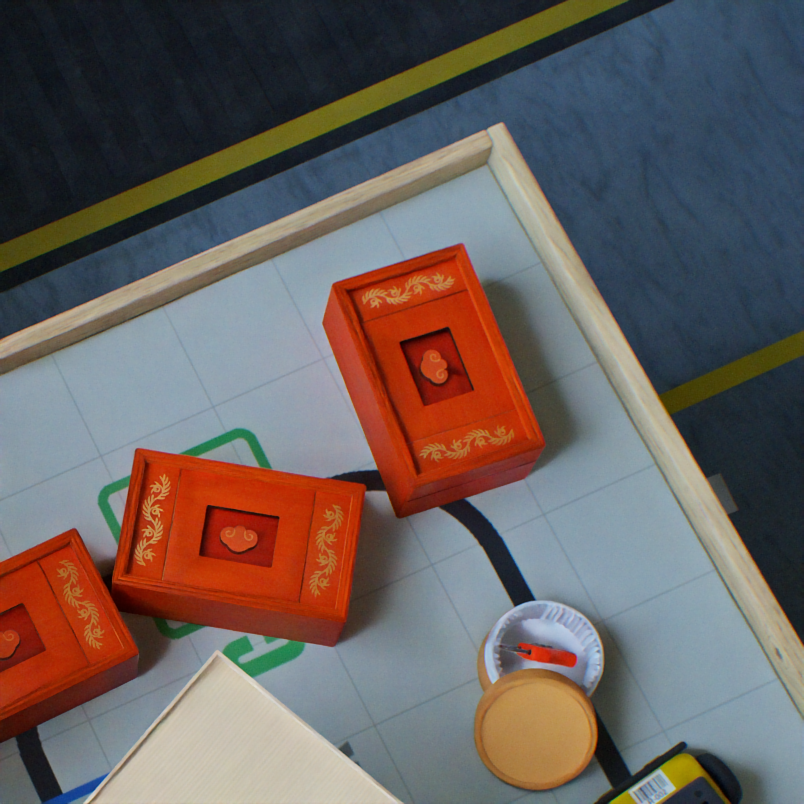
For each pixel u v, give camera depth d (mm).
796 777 1520
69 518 1576
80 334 1607
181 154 2238
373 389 1531
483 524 1575
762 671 1543
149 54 2271
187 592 1486
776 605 1526
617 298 2196
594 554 1568
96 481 1584
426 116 2256
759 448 2149
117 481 1585
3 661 1484
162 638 1549
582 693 1478
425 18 2283
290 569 1497
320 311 1625
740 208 2225
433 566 1566
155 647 1547
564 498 1581
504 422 1530
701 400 2163
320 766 1341
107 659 1472
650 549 1570
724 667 1544
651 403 1571
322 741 1341
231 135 2244
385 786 1518
